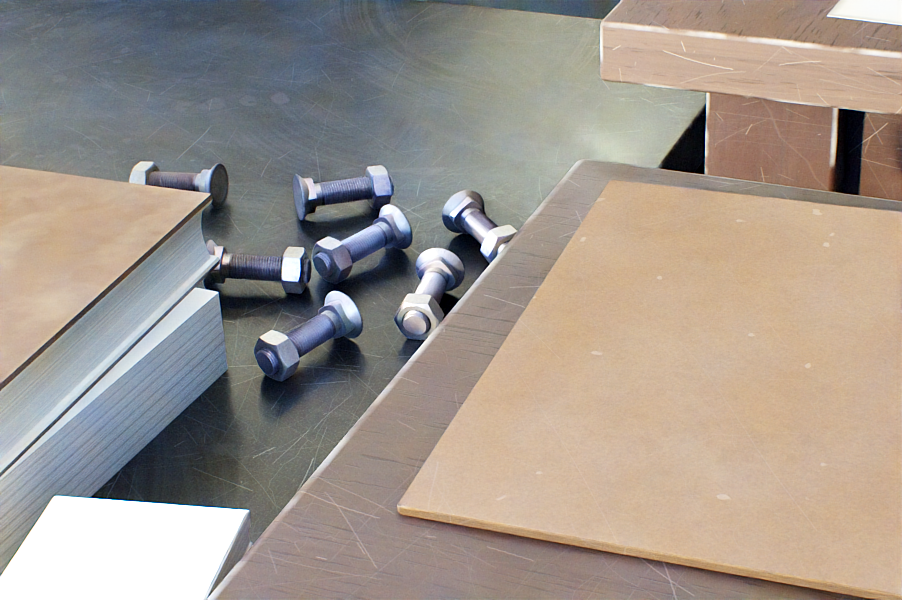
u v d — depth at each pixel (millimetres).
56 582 729
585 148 1162
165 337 884
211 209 1108
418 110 1226
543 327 601
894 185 898
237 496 844
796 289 615
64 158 1183
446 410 565
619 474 525
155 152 1185
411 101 1240
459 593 486
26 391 807
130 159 1177
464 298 627
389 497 526
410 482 532
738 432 542
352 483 533
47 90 1286
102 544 750
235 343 966
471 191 1055
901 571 481
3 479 785
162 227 898
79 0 1447
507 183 1122
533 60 1295
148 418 883
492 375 576
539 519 508
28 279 857
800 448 533
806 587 482
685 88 850
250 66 1309
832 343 584
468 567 496
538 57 1300
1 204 929
